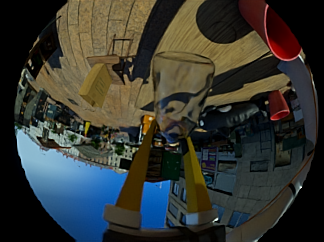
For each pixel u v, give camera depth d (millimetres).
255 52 114
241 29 82
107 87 668
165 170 3926
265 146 2900
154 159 4135
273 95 190
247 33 83
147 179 3625
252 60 139
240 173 3803
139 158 63
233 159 4818
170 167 3885
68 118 3137
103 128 5906
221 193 4314
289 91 133
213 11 72
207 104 402
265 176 2237
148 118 2905
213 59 183
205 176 6244
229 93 296
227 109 357
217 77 238
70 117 3331
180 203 7415
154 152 4178
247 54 131
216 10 67
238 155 2525
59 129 2377
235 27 85
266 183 1963
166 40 155
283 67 79
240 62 162
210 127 448
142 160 63
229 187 4256
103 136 5971
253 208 1713
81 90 437
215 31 113
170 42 159
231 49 139
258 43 88
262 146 3081
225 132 382
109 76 653
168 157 4094
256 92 242
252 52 119
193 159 83
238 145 2580
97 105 574
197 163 81
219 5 54
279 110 159
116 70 612
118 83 771
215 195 4641
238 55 146
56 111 2051
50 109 1807
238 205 2734
